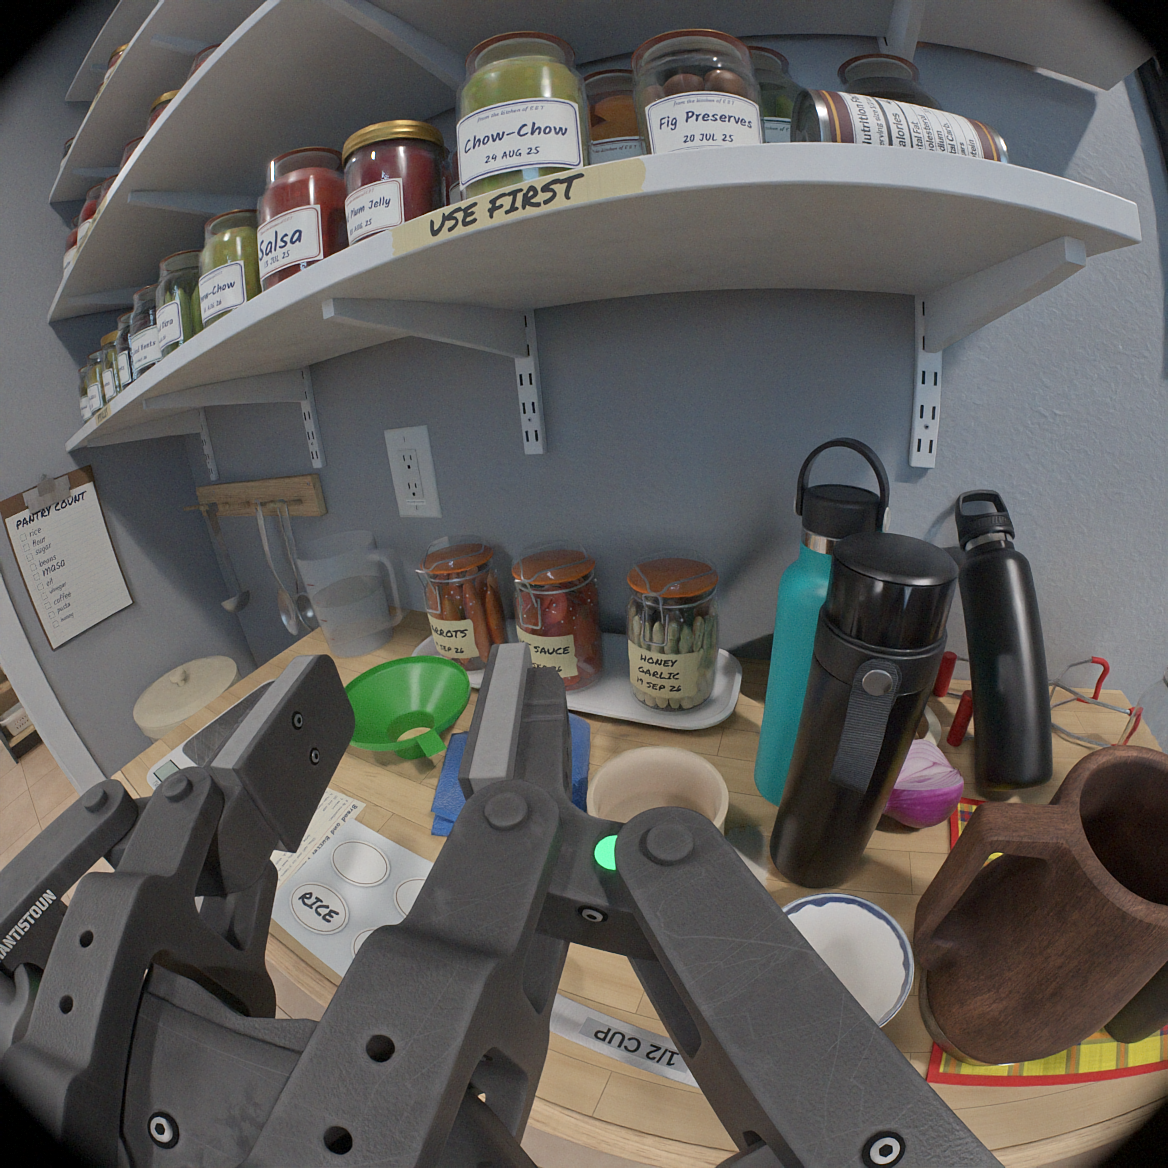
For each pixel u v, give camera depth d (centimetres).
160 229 41.1
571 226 19.3
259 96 24.3
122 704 73.8
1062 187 8.6
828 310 37.2
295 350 43.0
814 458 27.3
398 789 40.0
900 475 40.8
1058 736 34.0
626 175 15.3
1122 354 25.2
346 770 42.1
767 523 48.2
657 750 30.5
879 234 17.9
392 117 36.8
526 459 55.5
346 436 64.8
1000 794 30.6
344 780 40.8
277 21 15.3
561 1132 14.8
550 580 45.7
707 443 47.1
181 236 46.5
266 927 5.4
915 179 11.4
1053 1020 8.7
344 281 22.2
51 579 57.4
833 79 25.9
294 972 22.7
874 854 29.3
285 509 74.7
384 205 23.2
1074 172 19.5
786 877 28.5
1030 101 17.8
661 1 21.4
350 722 9.9
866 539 22.2
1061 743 33.1
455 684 47.2
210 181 35.8
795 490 45.6
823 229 18.6
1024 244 13.5
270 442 72.3
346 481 68.4
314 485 69.7
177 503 85.8
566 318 46.7
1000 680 30.1
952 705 42.2
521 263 25.7
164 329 35.0
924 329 33.4
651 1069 16.1
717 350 42.8
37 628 55.0
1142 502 29.2
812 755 24.3
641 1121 15.2
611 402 49.0
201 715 49.4
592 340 46.8
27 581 52.1
